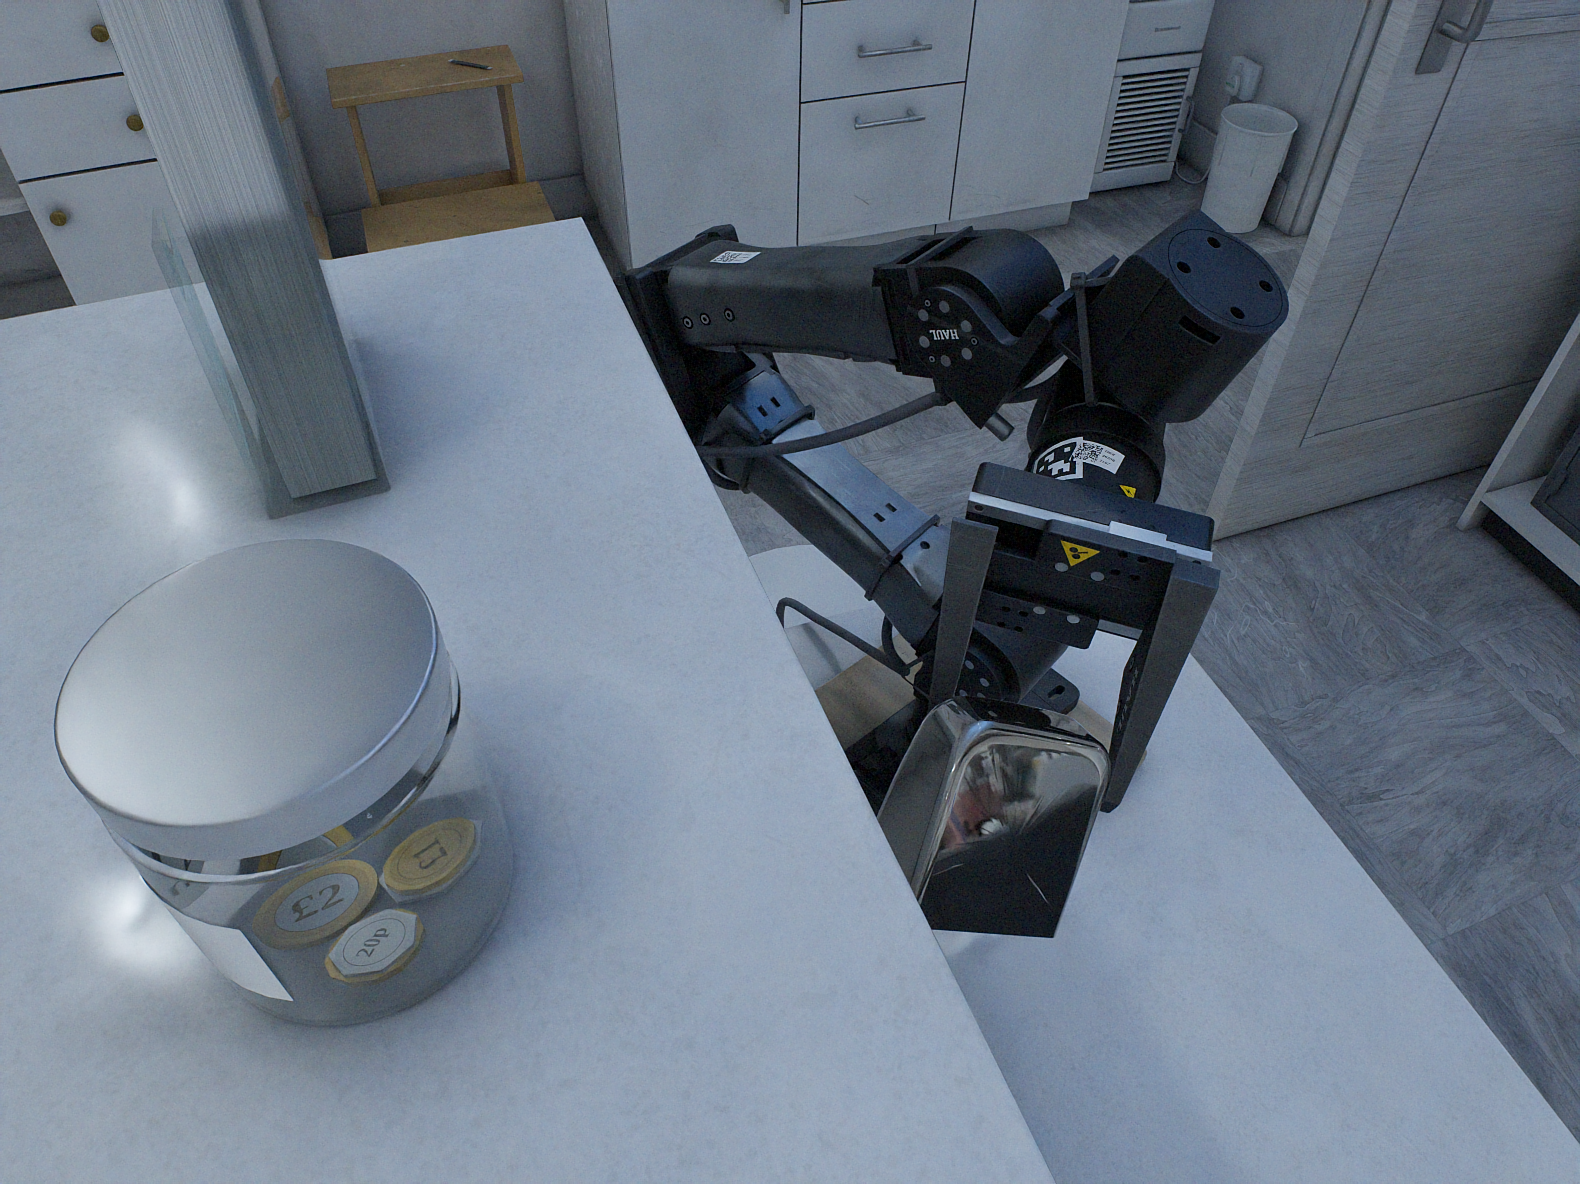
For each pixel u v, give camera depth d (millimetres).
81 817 306
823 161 2443
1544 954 1458
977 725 407
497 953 281
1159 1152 581
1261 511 2009
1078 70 2505
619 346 475
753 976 277
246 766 209
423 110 2556
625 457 422
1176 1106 598
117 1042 262
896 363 558
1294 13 2664
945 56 2368
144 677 224
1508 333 1901
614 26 2086
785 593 1291
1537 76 1498
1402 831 1596
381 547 385
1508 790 1647
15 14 1730
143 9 279
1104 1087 605
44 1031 263
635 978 276
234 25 299
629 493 407
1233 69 2862
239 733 214
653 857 301
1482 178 1603
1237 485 1924
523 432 432
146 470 414
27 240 2403
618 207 2439
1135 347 454
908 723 743
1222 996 642
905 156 2506
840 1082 259
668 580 376
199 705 219
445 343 475
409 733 220
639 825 308
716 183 2389
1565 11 1432
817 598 1286
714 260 635
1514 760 1686
